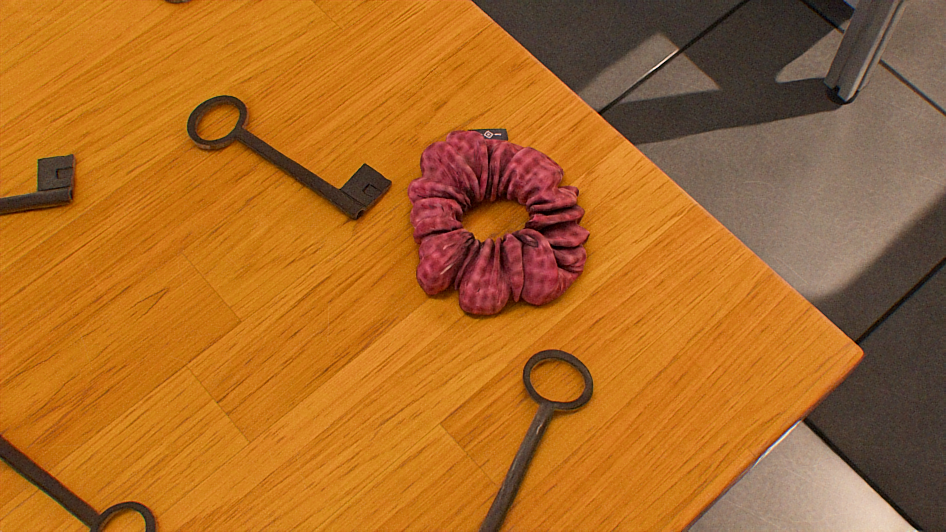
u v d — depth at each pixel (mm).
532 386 624
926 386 1411
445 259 634
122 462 617
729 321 646
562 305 652
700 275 659
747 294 653
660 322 647
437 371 636
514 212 679
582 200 682
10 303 660
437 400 629
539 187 658
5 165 701
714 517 1345
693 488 605
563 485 607
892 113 1586
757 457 615
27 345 648
